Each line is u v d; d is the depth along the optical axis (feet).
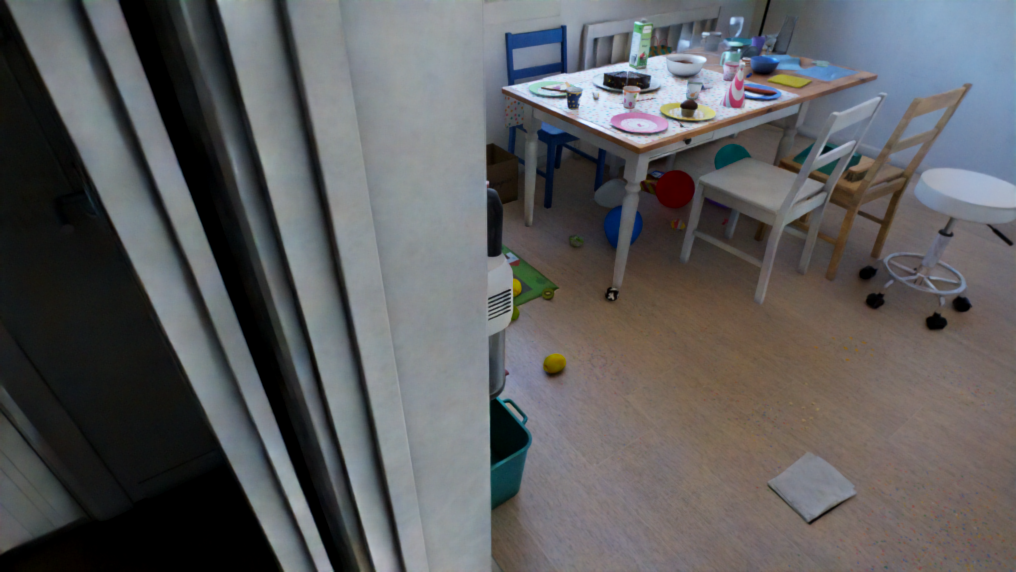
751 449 5.942
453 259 1.283
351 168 0.975
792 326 7.611
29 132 3.515
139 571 4.865
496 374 3.023
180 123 2.265
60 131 2.998
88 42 0.815
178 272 1.065
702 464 5.788
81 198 3.339
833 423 6.229
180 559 4.955
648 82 8.253
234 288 3.230
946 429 6.155
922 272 7.750
